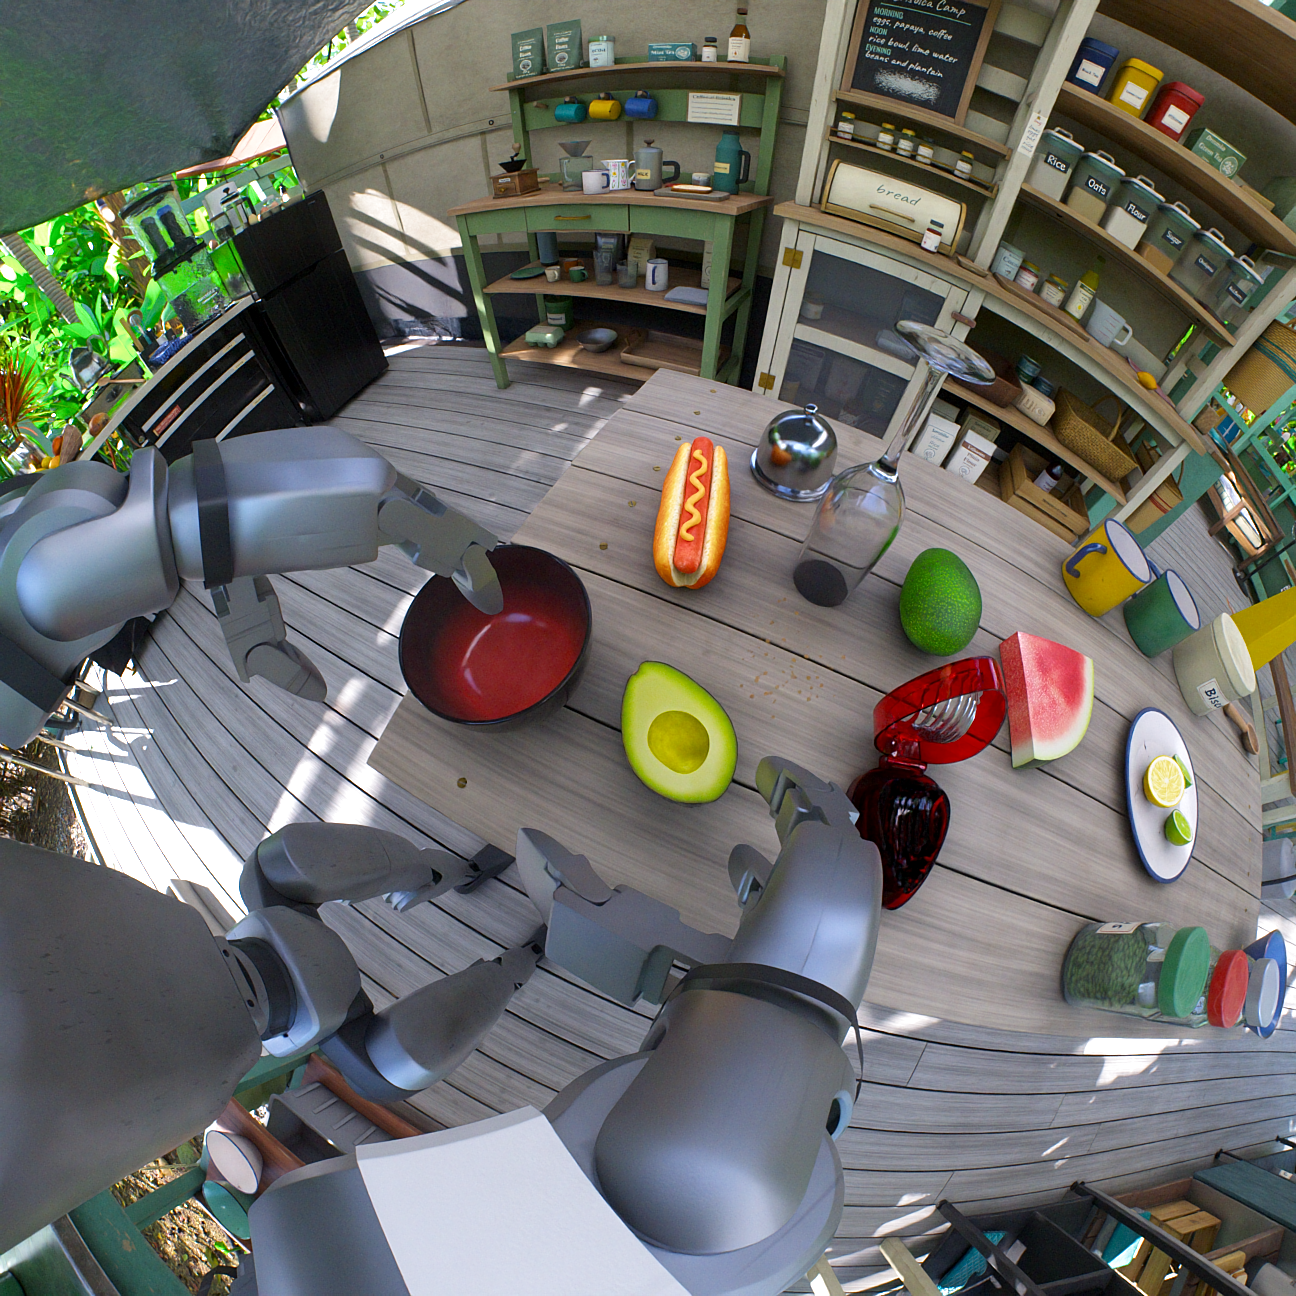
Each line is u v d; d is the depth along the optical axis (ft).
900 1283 1.284
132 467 0.204
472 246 3.475
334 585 4.274
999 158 1.317
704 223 2.724
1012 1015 0.704
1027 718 0.919
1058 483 4.025
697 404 1.451
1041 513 3.890
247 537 0.320
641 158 2.361
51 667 0.176
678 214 2.703
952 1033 2.640
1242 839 0.764
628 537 1.197
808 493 1.241
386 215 4.031
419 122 2.352
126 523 0.207
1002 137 1.096
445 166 3.198
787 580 1.150
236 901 2.937
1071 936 0.765
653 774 0.839
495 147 2.911
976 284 2.179
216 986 0.533
